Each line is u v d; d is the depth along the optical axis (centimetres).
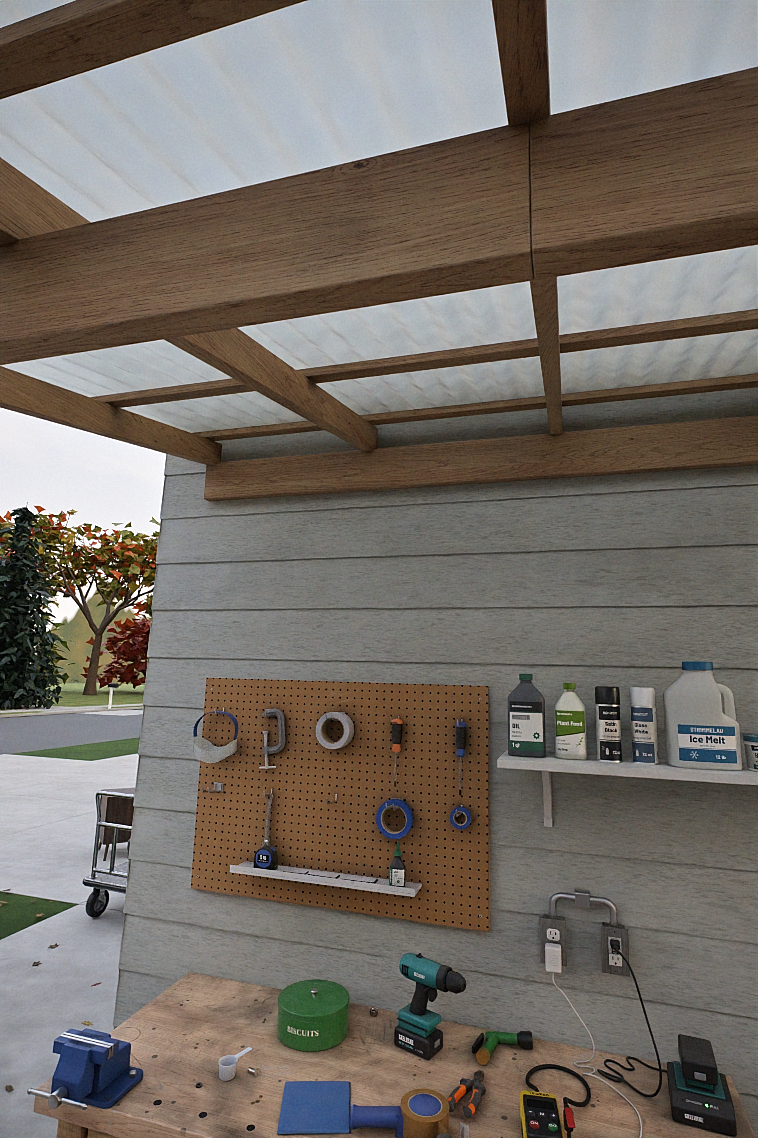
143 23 55.8
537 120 56.9
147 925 210.3
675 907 165.9
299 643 211.6
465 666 194.0
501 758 164.8
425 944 182.8
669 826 169.7
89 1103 138.5
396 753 190.1
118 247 69.8
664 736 174.1
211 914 203.9
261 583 220.1
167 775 217.9
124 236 69.9
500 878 180.0
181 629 226.6
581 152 55.1
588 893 169.3
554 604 188.7
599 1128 135.7
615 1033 165.0
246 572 222.9
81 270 70.9
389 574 206.6
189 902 207.0
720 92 52.2
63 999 350.6
